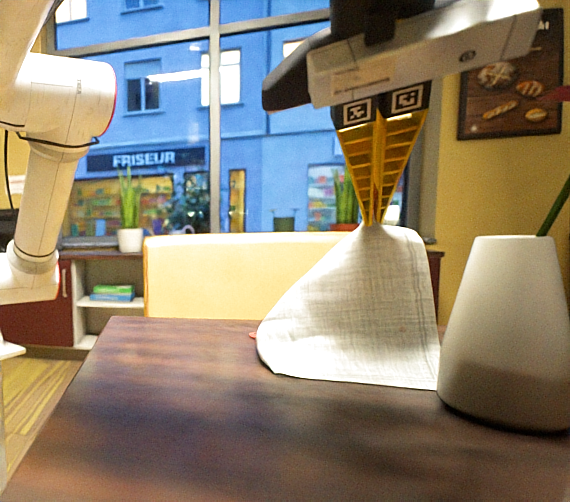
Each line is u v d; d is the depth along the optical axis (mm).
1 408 889
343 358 359
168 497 202
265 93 290
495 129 2134
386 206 325
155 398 319
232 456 236
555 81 2046
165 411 296
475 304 268
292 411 289
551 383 242
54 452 246
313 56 225
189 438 257
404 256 329
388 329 345
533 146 2113
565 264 2119
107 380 360
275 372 359
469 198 2209
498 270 259
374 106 273
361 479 211
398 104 268
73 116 604
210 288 1000
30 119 588
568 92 229
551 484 202
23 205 758
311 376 350
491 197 2182
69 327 2538
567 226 2103
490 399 258
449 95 2193
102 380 361
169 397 320
